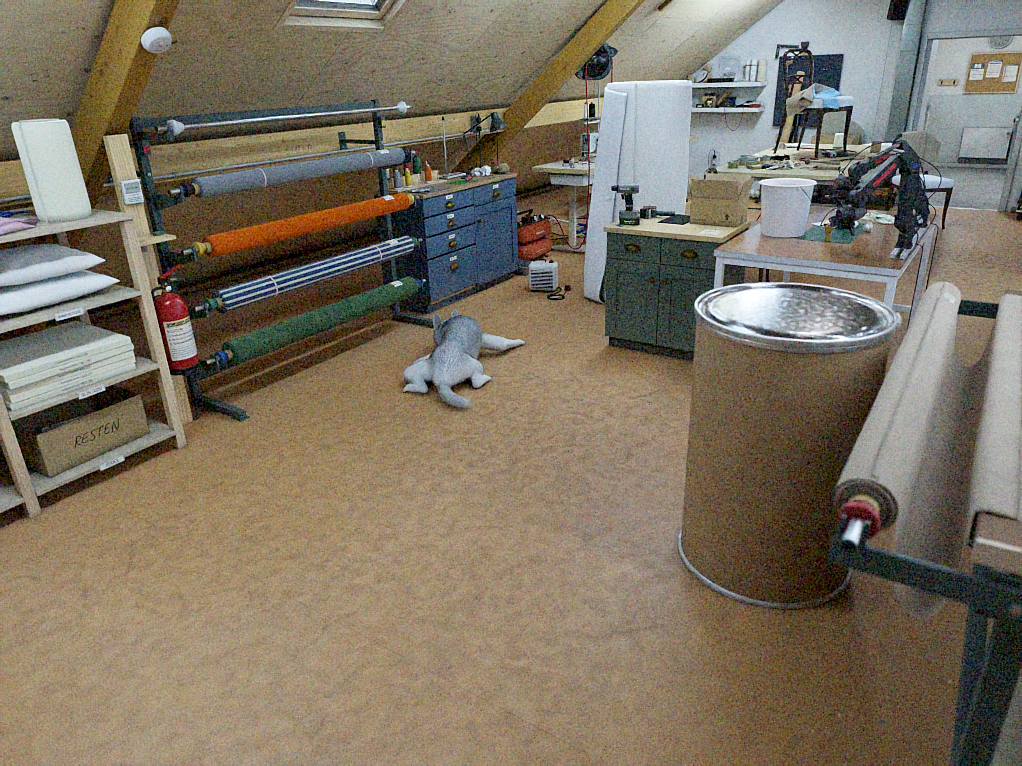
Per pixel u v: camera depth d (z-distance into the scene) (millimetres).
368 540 2678
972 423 1848
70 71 2987
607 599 2338
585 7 5338
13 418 2760
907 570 1178
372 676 2071
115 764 1832
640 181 4760
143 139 3319
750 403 2063
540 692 1998
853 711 1905
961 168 10905
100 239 4447
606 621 2245
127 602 2403
